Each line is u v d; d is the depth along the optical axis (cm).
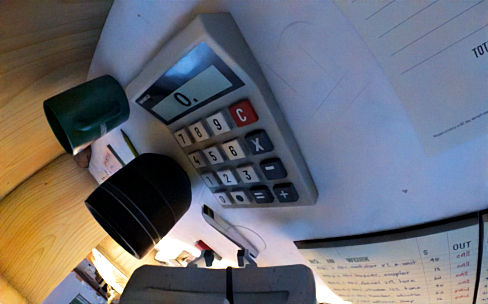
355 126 14.8
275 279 19.2
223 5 14.0
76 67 24.5
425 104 11.3
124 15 18.5
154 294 9.9
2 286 27.3
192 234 41.4
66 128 19.3
